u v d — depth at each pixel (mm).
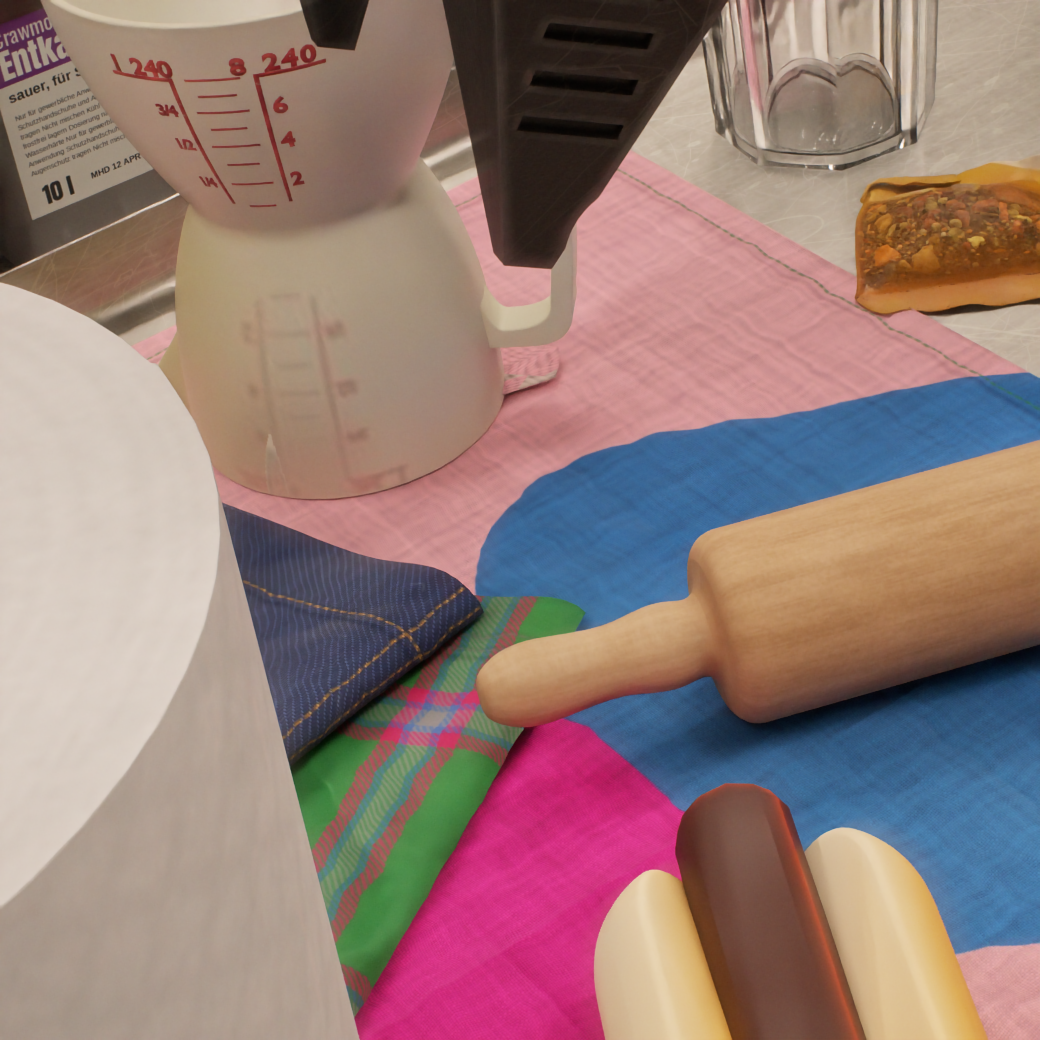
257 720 226
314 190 561
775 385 621
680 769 518
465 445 615
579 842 505
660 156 720
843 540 505
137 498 224
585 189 236
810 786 508
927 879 485
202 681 208
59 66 1977
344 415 593
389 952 483
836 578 501
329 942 254
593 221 695
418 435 602
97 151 2032
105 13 588
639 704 535
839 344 632
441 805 509
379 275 582
